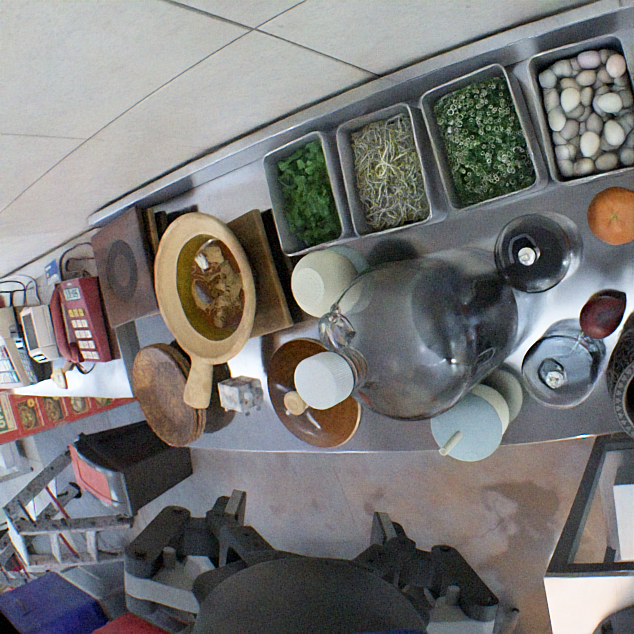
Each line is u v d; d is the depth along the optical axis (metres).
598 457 1.204
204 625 0.098
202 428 0.838
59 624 2.011
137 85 0.459
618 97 0.543
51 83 0.382
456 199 0.638
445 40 0.582
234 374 0.836
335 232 0.719
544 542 1.557
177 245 0.759
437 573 0.200
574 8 0.563
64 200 0.753
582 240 0.619
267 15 0.416
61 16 0.297
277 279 0.764
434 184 0.651
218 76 0.507
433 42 0.580
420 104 0.628
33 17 0.280
